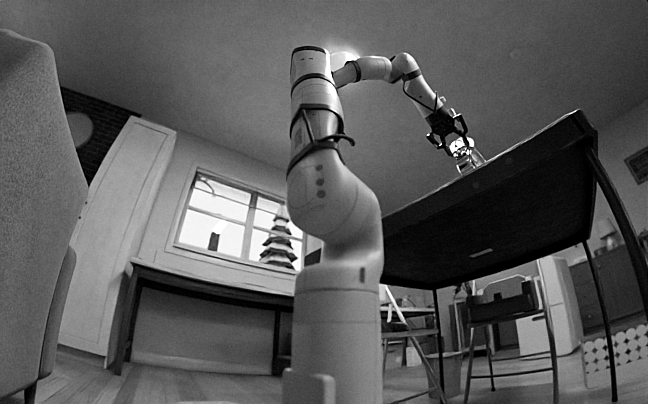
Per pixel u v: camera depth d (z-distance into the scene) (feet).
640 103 4.805
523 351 5.018
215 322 6.865
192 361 5.899
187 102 7.674
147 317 5.714
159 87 6.961
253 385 5.164
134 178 5.479
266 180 10.398
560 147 0.886
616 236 5.679
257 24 5.467
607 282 4.990
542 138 0.983
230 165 9.614
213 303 7.096
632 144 5.323
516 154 1.111
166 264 6.706
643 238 3.930
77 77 5.827
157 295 6.162
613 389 1.097
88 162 6.081
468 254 2.650
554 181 1.299
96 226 4.462
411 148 9.696
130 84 6.640
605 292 4.942
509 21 4.539
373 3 4.908
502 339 7.905
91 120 6.498
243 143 9.663
